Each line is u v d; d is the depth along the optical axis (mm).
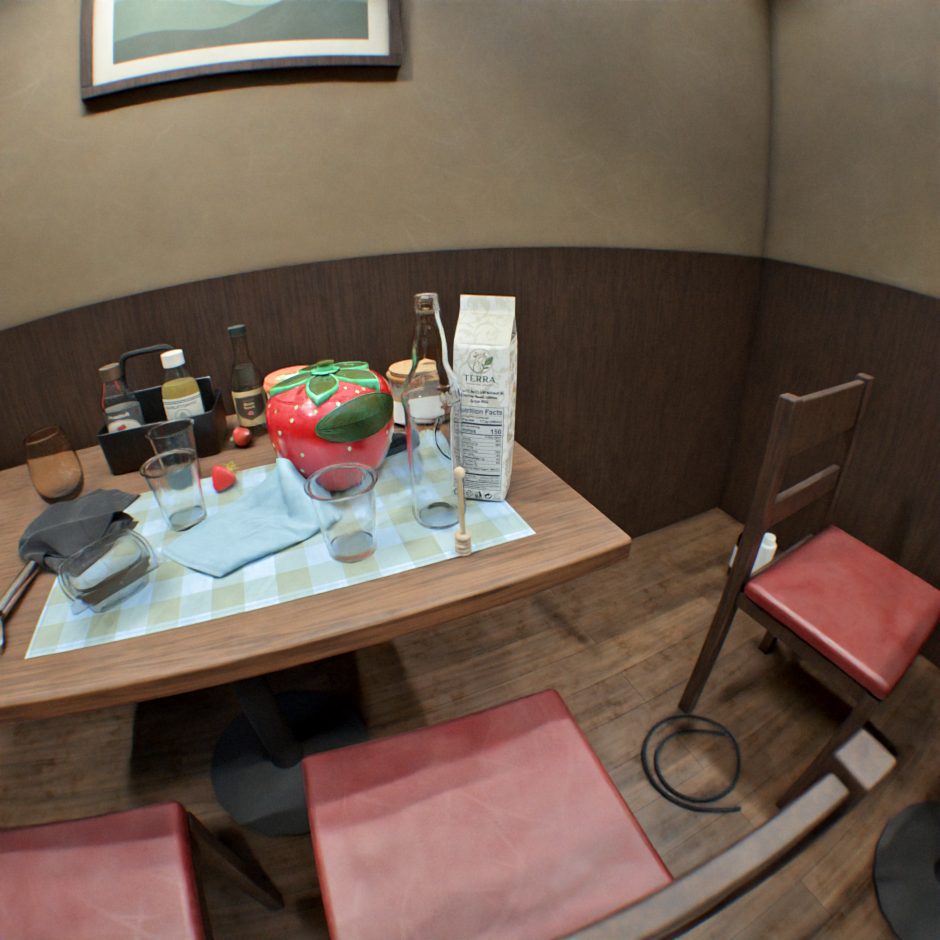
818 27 928
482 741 622
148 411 793
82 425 885
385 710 1180
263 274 929
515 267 1150
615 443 1547
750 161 1291
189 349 929
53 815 776
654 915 161
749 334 1601
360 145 897
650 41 993
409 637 1412
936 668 1071
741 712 1098
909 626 707
